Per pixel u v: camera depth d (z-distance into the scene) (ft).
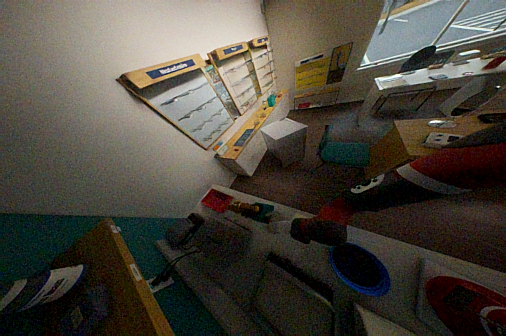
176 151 3.653
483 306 0.902
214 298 1.481
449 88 6.497
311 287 1.323
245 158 5.263
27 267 1.155
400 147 3.040
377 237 1.533
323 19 5.787
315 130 7.701
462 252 2.716
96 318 0.735
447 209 3.277
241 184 6.418
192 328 1.141
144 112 2.813
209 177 5.102
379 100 7.781
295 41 6.821
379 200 0.880
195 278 1.690
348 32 5.899
